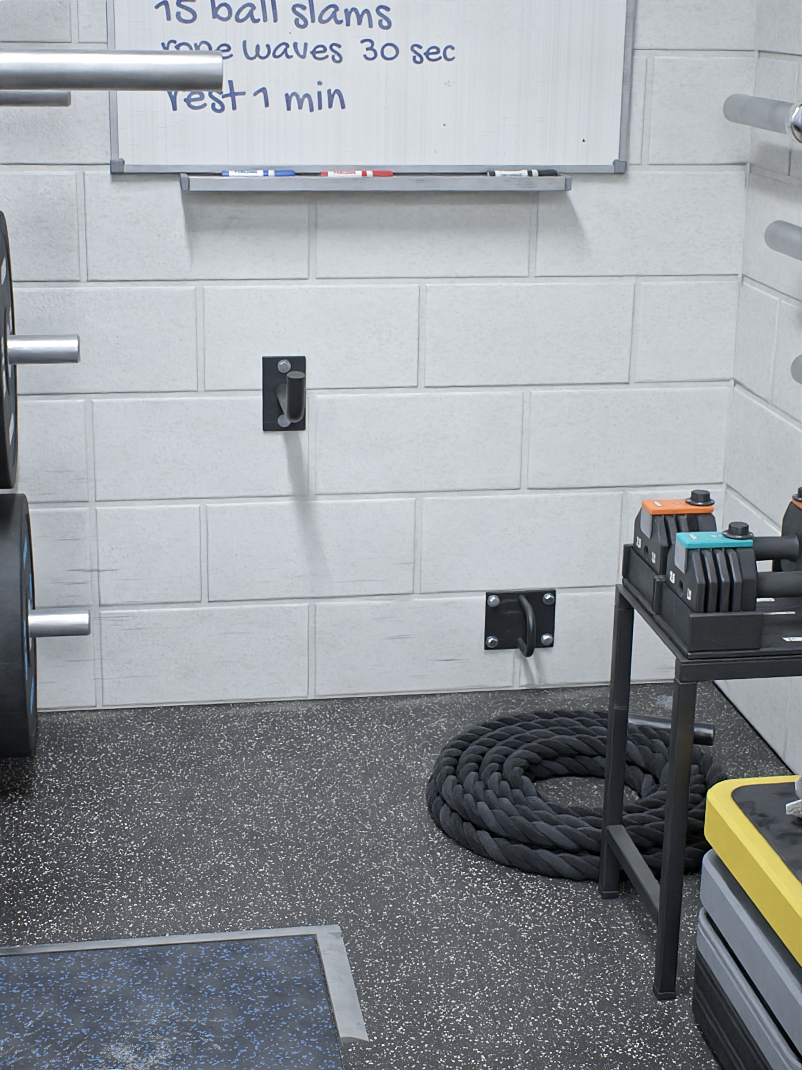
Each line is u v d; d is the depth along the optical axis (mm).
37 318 3128
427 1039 2328
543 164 3175
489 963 2513
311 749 3206
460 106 3121
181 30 3007
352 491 3318
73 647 3319
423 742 3244
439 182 3077
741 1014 2175
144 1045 2286
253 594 3346
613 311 3295
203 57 2192
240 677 3392
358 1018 2367
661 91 3189
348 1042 2317
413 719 3346
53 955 2494
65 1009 2363
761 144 3190
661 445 3390
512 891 2714
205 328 3183
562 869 2737
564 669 3497
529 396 3323
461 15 3075
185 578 3314
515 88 3127
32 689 3075
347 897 2688
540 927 2611
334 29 3047
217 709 3376
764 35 3156
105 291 3134
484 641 3445
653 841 2772
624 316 3302
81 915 2623
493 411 3316
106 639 3326
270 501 3301
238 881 2730
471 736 3110
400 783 3076
